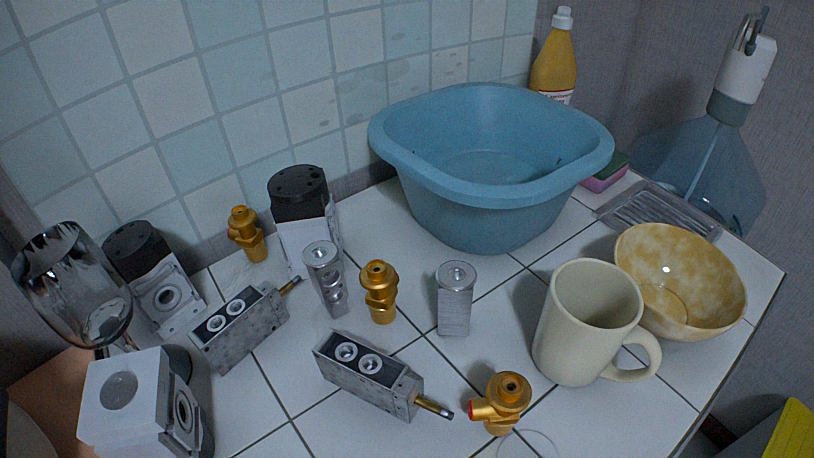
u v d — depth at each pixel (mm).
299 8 360
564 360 330
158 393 240
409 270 459
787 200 651
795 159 599
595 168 390
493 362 381
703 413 339
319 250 360
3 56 211
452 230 444
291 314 422
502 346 393
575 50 669
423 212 470
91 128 304
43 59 237
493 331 404
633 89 822
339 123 489
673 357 378
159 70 315
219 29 326
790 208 653
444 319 374
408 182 448
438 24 474
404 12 435
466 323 377
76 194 330
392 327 409
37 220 314
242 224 422
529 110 508
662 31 686
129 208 380
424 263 465
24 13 203
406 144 499
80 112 288
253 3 329
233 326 356
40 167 289
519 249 478
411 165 382
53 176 303
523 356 385
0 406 209
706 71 661
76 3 228
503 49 568
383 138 419
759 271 454
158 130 352
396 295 400
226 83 368
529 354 386
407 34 459
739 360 371
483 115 540
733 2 537
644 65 766
